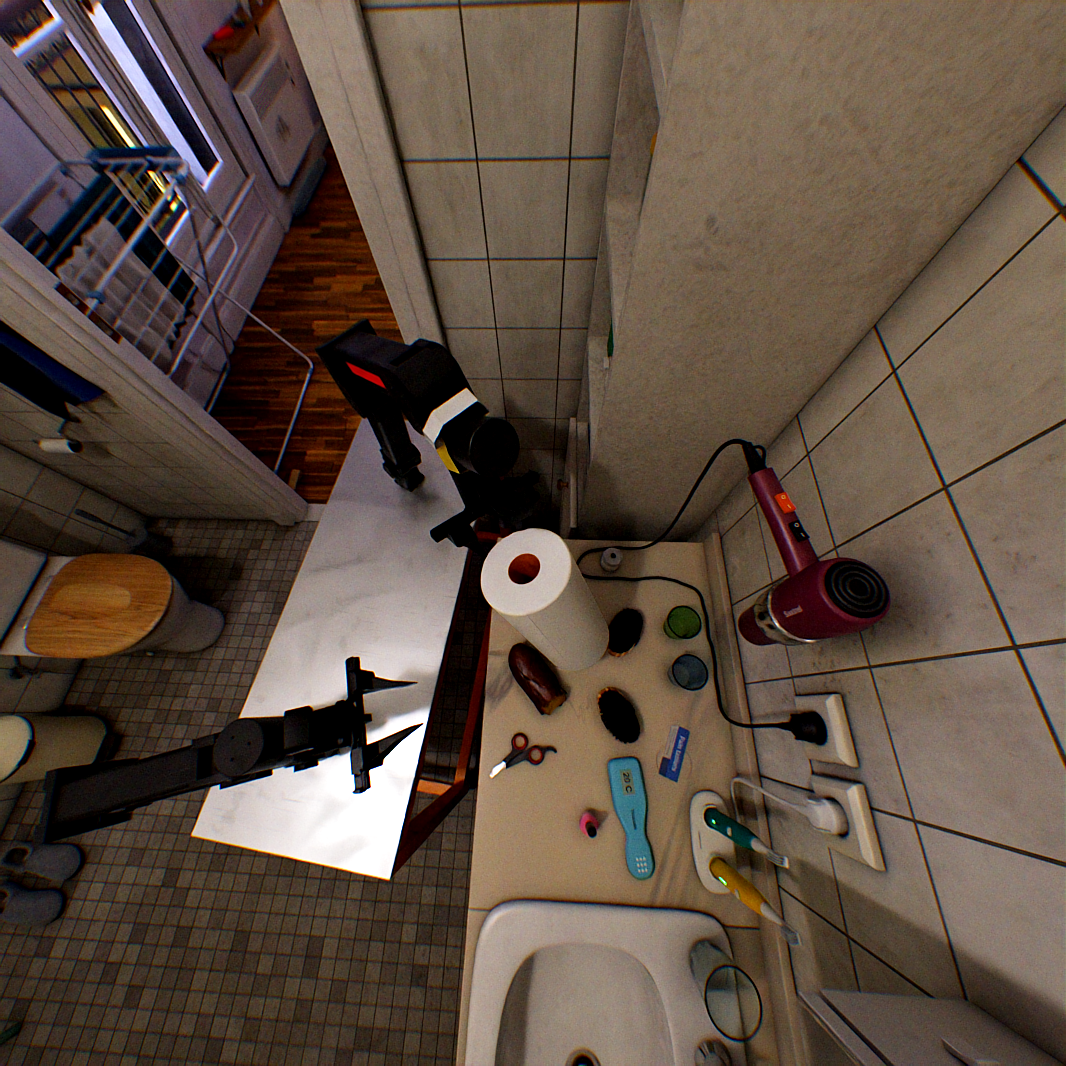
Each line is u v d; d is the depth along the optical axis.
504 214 0.706
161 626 1.348
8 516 1.455
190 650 1.673
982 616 0.342
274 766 0.483
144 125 1.931
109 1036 1.236
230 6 2.382
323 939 1.313
